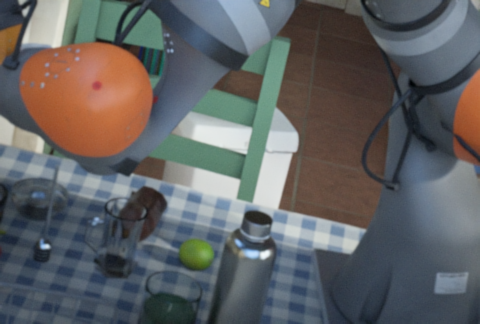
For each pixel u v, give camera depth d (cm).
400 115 181.1
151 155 244.9
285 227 209.8
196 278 189.7
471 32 163.6
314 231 210.4
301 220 212.2
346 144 427.9
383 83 489.1
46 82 139.4
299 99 455.9
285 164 341.6
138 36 239.4
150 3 145.3
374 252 183.7
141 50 430.1
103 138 137.8
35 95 140.3
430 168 180.9
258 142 241.2
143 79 139.4
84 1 236.2
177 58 145.7
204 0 141.1
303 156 412.2
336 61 500.6
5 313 171.2
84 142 138.3
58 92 137.3
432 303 179.9
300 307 188.4
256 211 168.3
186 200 210.9
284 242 205.6
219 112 241.7
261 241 166.3
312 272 198.6
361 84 483.0
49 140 141.5
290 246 204.8
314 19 542.5
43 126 140.6
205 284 188.7
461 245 179.0
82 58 139.1
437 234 178.2
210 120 338.4
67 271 184.0
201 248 189.5
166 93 148.4
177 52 145.2
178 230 201.9
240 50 143.9
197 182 336.4
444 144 175.1
